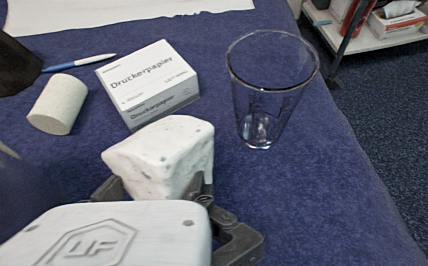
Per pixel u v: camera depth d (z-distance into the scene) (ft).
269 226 0.999
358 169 1.107
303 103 1.324
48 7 1.941
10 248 0.391
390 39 3.649
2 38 1.393
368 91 4.028
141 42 1.687
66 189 1.136
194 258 0.341
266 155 1.168
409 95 3.931
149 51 1.348
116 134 1.280
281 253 0.942
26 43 1.764
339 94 4.031
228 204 1.054
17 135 1.321
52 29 1.831
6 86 1.432
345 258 0.912
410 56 4.387
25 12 1.923
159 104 1.236
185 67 1.262
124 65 1.299
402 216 2.970
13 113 1.395
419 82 4.059
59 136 1.302
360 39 3.696
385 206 1.030
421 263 0.929
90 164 1.198
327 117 1.261
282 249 0.949
